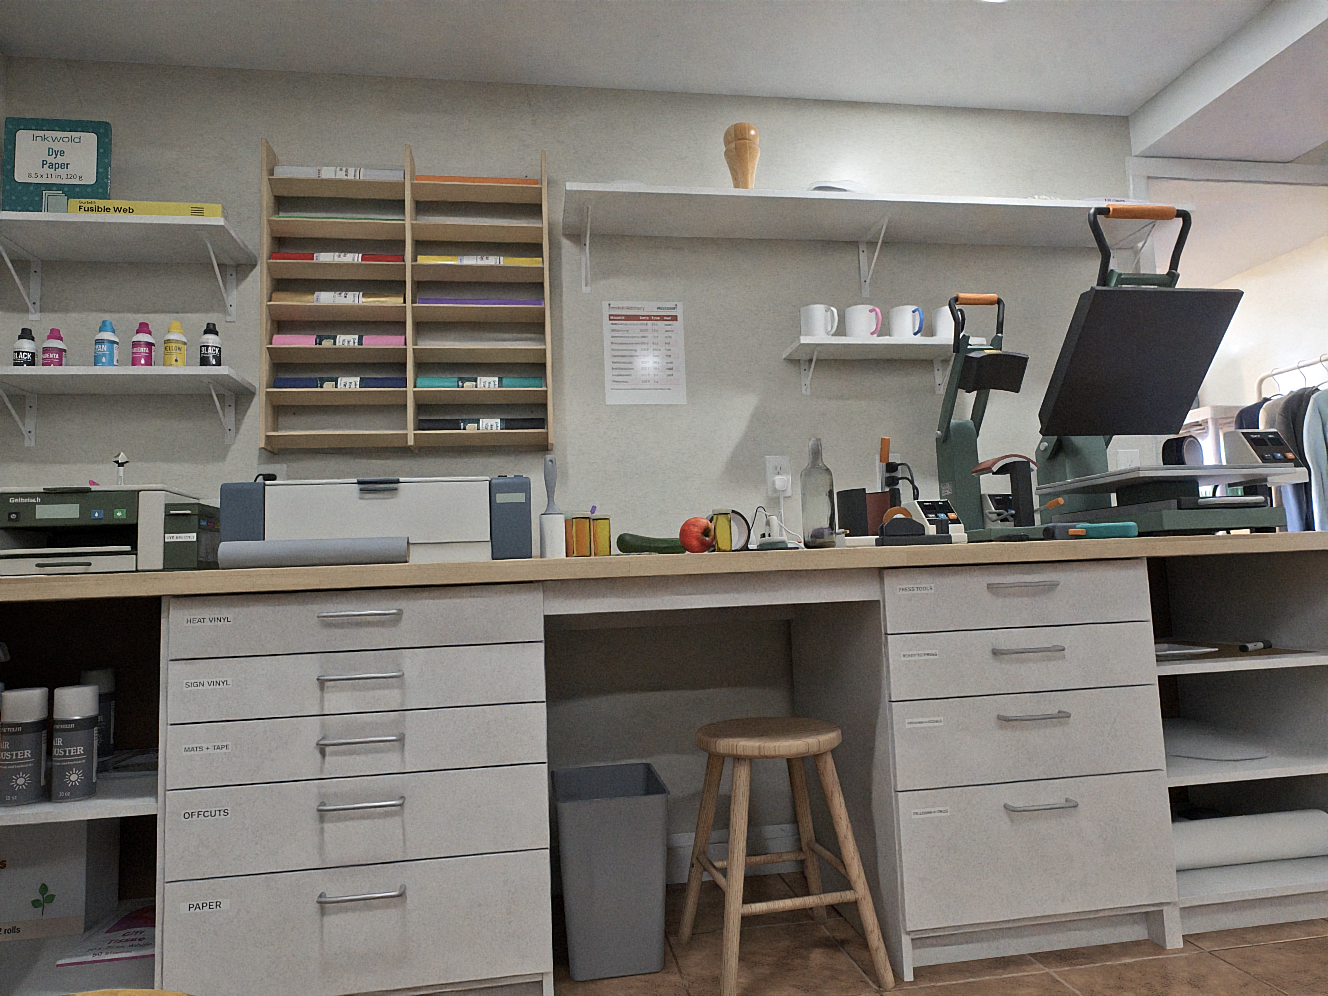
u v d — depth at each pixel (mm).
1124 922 1702
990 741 1623
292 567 1416
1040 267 2485
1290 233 3581
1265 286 3919
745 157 2132
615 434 2235
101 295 2069
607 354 2252
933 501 1975
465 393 2089
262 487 1631
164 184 2119
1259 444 1988
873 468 2339
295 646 1445
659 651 2194
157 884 1392
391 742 1453
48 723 1915
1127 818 1651
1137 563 1711
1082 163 2544
